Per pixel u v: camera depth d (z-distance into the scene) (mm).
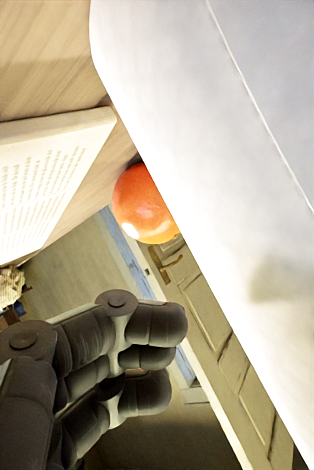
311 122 60
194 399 2287
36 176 162
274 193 68
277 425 1409
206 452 2381
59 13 89
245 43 63
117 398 103
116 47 88
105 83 110
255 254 76
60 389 89
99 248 2449
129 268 2321
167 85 77
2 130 118
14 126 120
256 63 63
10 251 322
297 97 61
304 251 68
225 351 1343
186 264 1396
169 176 93
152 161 100
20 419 59
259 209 71
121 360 101
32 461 56
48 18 89
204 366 1184
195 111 74
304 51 59
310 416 87
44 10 86
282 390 93
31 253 460
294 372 84
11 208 192
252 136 67
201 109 73
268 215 70
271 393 105
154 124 88
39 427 61
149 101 85
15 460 53
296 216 66
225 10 63
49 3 85
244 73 64
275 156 65
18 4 82
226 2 63
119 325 88
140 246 1188
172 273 1279
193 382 2326
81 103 134
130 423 2783
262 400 1414
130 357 100
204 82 70
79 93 127
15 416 58
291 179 65
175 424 2486
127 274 2333
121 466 2991
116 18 83
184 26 69
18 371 66
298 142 62
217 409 1176
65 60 106
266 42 61
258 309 84
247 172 70
